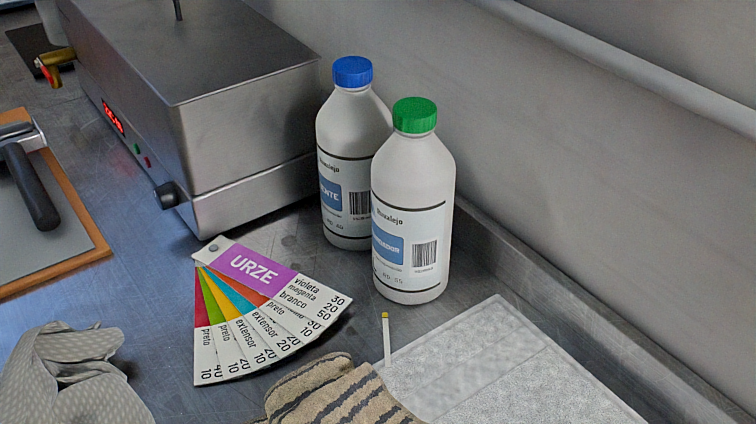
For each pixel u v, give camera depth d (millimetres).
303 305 771
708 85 526
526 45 669
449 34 760
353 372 659
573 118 653
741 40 492
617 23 573
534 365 717
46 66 1075
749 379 596
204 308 783
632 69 554
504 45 694
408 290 772
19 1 1440
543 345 738
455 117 807
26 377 611
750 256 551
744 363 594
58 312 785
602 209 666
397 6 821
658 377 660
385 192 702
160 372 719
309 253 859
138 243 875
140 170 998
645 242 636
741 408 615
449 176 701
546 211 735
